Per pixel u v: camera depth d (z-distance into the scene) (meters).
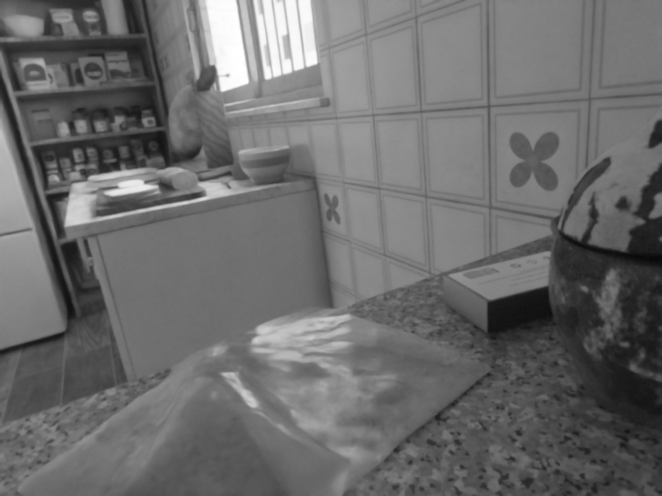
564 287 0.233
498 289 0.343
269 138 1.425
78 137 2.609
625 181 0.205
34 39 2.421
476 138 0.681
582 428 0.234
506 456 0.222
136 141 2.978
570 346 0.244
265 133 1.445
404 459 0.227
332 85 1.012
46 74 2.512
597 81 0.507
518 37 0.580
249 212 1.131
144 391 0.313
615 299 0.205
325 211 1.196
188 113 1.584
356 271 1.123
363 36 0.868
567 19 0.520
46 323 2.467
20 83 2.583
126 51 2.940
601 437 0.226
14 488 0.238
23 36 2.476
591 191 0.219
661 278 0.192
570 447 0.223
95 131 2.945
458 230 0.764
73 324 2.707
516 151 0.624
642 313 0.198
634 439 0.223
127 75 2.788
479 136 0.675
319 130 1.118
